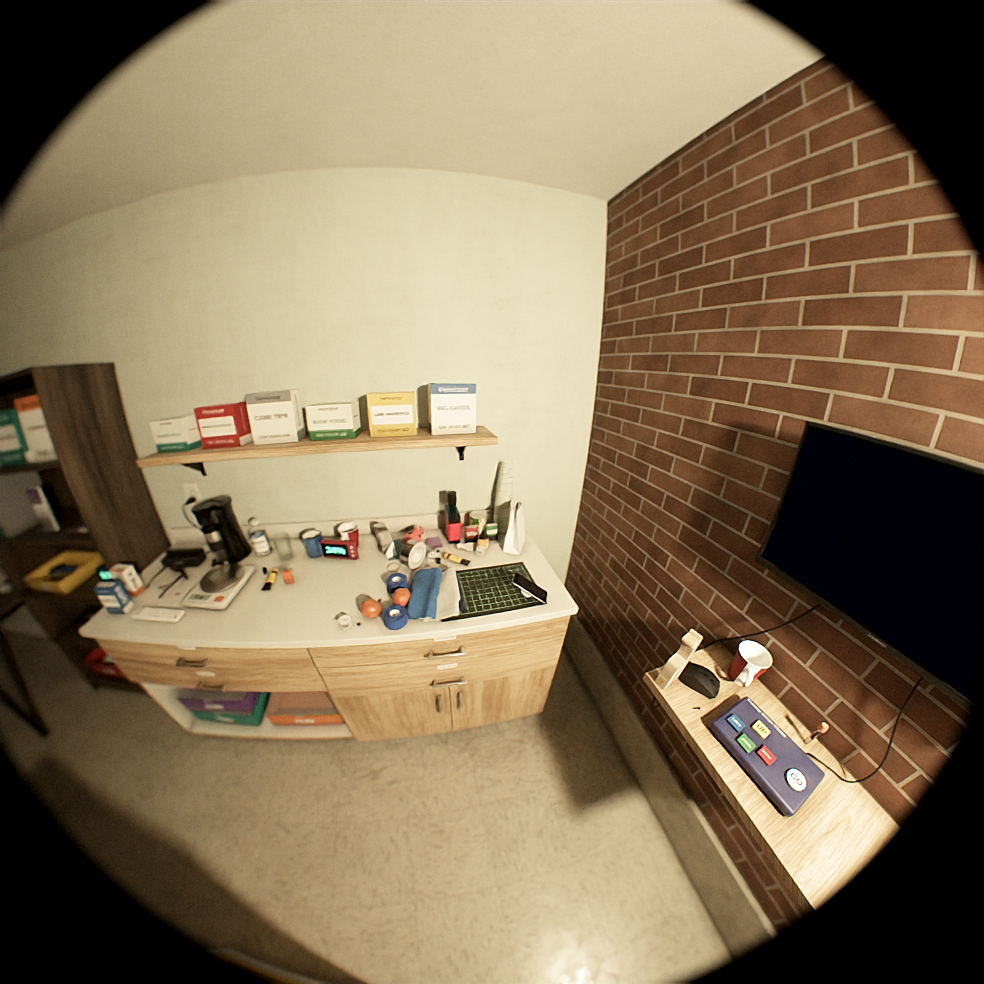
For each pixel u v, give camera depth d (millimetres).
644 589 1035
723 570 700
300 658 793
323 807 818
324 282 920
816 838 212
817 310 403
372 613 824
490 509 1405
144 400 889
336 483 1214
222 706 933
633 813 804
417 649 865
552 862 676
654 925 425
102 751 700
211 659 732
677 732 793
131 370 833
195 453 840
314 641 740
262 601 858
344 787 910
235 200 722
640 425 1029
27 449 588
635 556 1091
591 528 1413
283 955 323
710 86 350
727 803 535
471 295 1048
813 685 415
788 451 518
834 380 400
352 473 1213
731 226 536
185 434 853
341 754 1044
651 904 489
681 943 351
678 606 862
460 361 1136
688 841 597
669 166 648
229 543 1005
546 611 888
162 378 884
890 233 230
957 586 186
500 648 945
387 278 964
